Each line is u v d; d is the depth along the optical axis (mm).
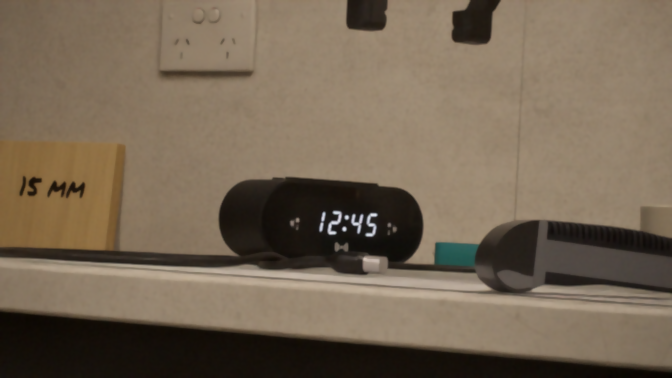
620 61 1462
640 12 1455
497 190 1515
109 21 1751
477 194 1525
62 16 1783
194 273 821
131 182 1725
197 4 1684
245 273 842
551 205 1488
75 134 1766
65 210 1739
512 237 742
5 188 1785
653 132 1443
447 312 706
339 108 1604
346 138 1598
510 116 1513
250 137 1654
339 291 733
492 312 695
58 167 1753
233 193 1255
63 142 1754
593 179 1469
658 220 1139
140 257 892
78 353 858
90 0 1765
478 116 1529
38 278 820
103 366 850
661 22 1445
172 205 1697
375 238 1274
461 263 1219
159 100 1713
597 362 671
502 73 1519
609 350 669
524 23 1512
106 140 1745
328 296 736
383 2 853
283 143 1634
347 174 1596
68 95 1773
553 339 681
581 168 1475
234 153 1662
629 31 1459
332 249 1251
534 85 1502
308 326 740
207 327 768
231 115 1667
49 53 1790
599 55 1472
